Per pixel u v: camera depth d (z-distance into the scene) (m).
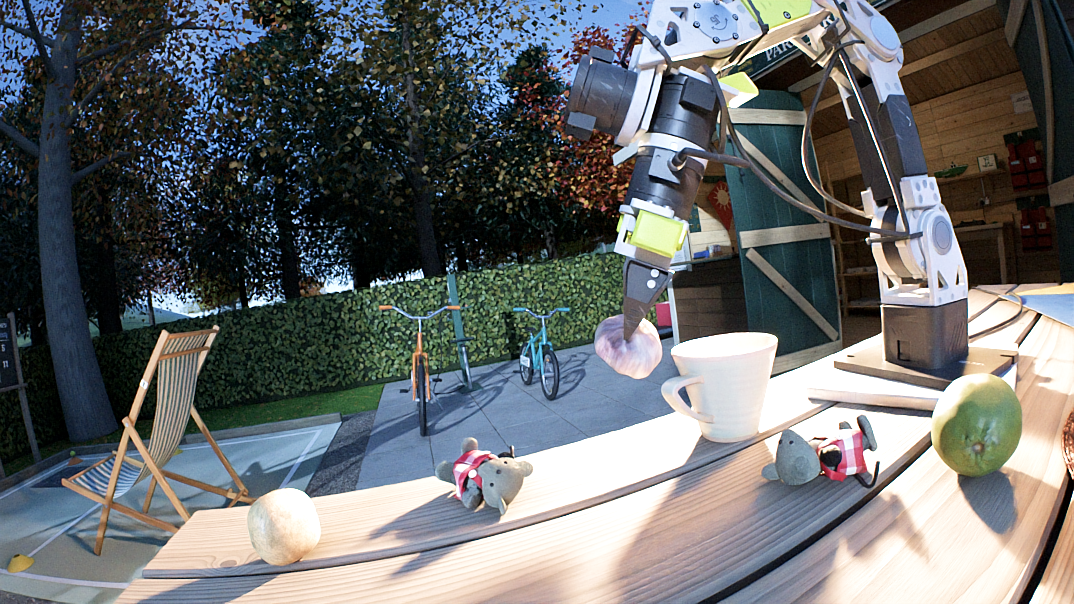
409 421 3.353
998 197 2.550
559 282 5.903
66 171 3.276
